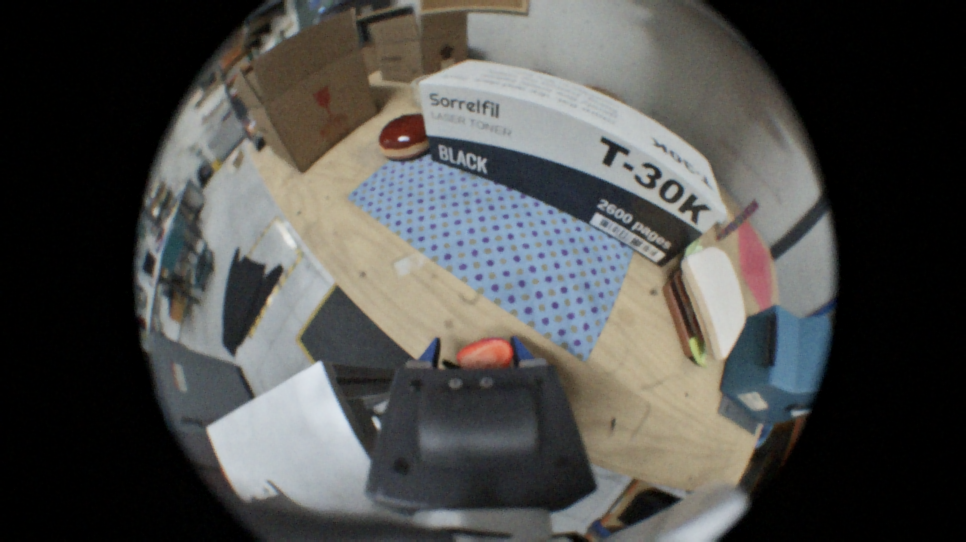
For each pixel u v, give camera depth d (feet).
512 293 0.745
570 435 0.252
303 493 0.328
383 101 1.301
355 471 0.420
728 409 0.487
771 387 0.250
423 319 0.708
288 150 0.803
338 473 0.406
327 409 0.492
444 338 0.688
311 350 3.242
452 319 0.711
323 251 0.794
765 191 0.744
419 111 1.193
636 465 0.497
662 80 0.919
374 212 0.862
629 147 0.496
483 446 0.220
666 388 0.610
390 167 0.967
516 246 0.810
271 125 0.621
